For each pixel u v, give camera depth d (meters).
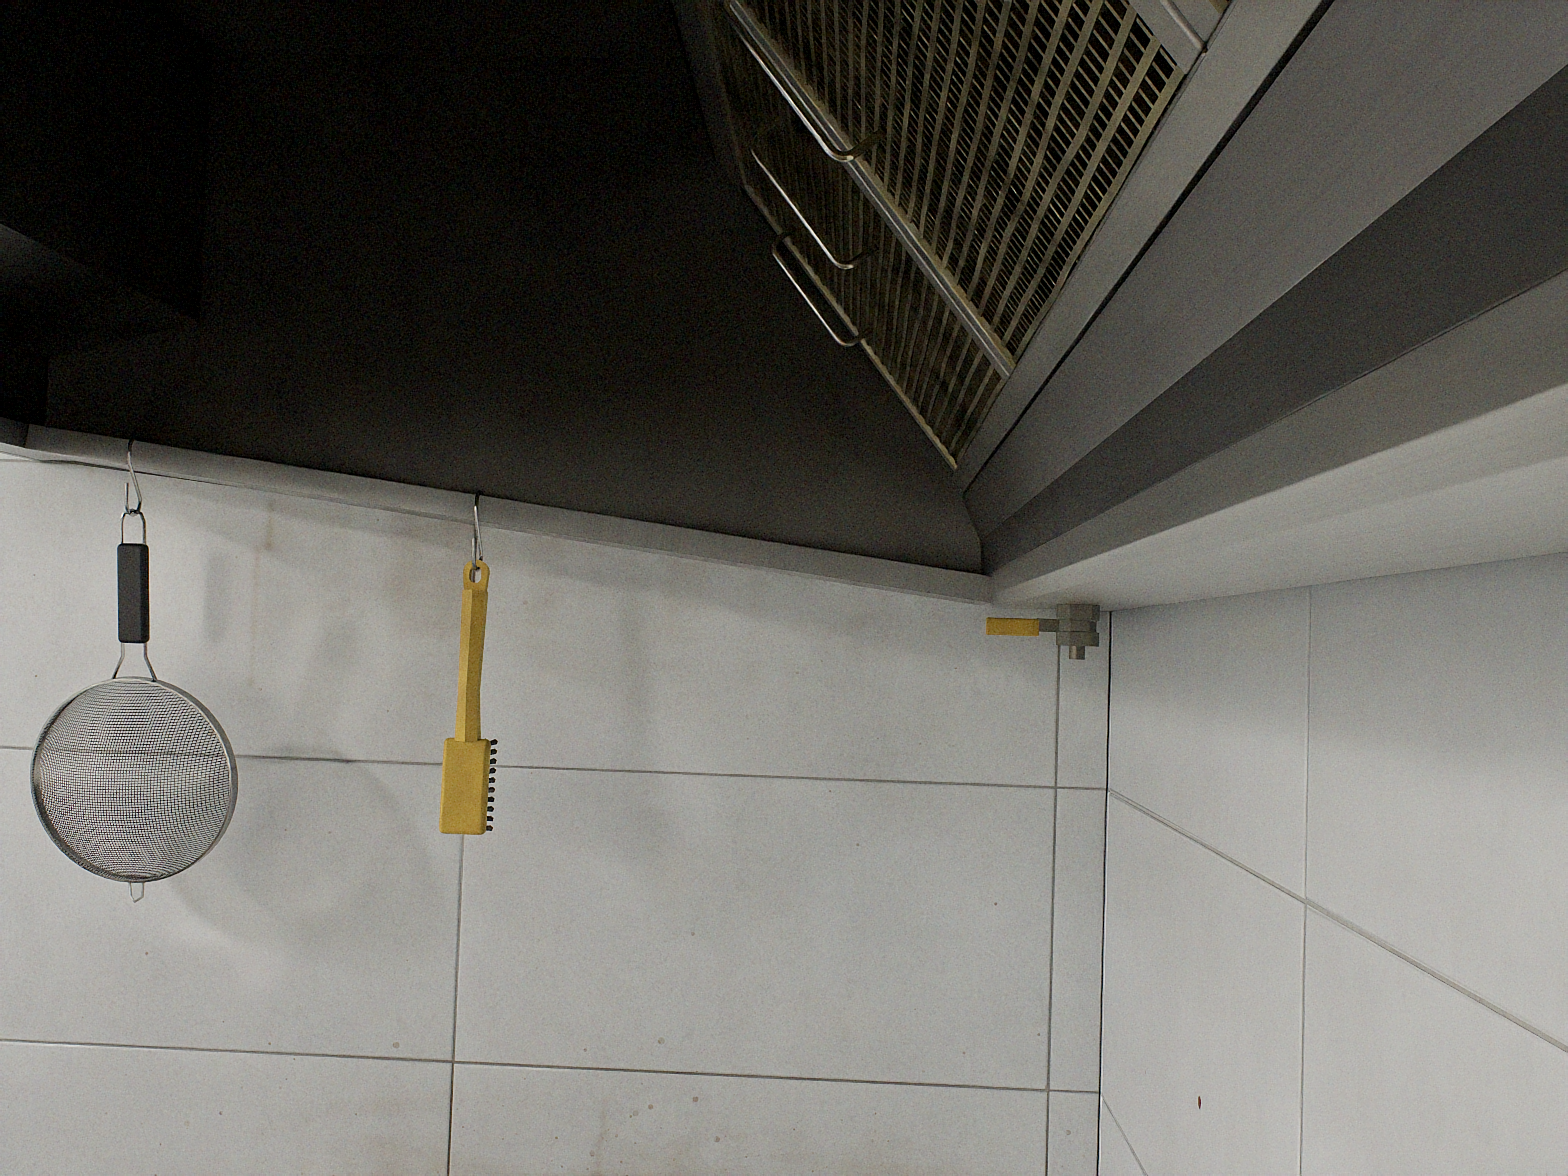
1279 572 0.680
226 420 1.451
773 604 1.423
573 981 1.415
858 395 1.423
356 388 1.446
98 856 1.332
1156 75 0.461
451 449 1.439
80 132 1.226
